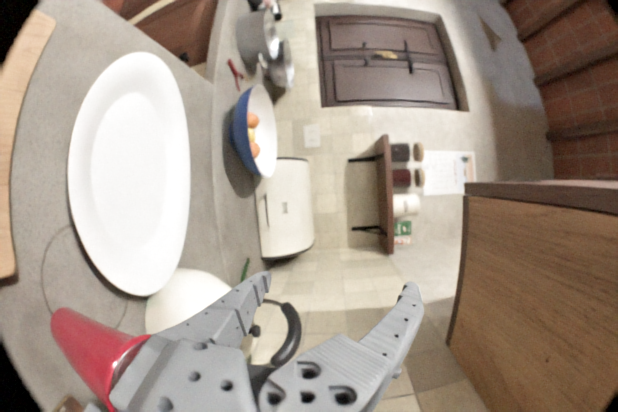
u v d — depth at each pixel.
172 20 0.475
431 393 0.229
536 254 0.153
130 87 0.195
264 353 0.375
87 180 0.144
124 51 0.165
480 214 0.269
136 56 0.176
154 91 0.247
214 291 0.287
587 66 0.376
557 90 0.780
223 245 0.515
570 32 0.370
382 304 0.550
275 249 0.795
